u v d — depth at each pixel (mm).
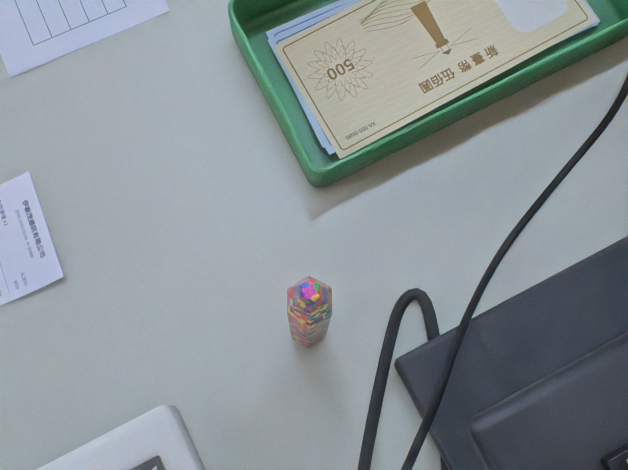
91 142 404
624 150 406
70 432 373
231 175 401
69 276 389
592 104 411
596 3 421
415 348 370
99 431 373
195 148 404
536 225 397
